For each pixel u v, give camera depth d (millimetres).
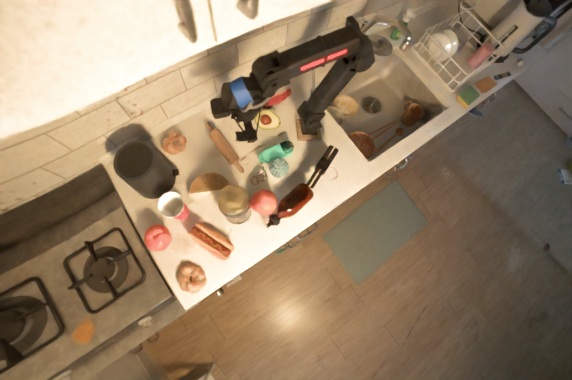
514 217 2021
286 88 999
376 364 1582
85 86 277
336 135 973
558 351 1768
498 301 1806
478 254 1883
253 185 880
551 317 1831
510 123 2297
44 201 782
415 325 1681
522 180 2137
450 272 1814
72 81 264
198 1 275
